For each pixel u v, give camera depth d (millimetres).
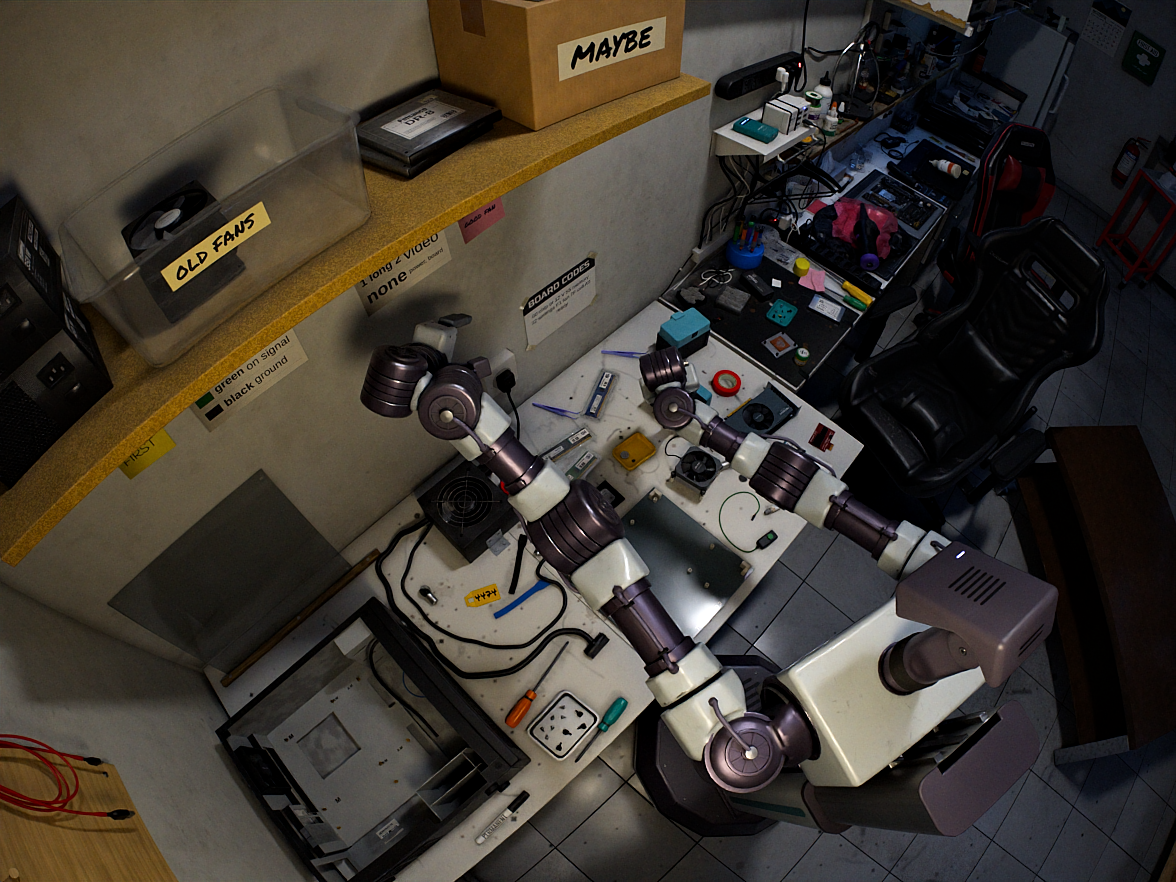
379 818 873
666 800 1326
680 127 1139
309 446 941
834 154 1892
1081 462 1564
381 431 1066
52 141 365
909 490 1615
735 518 1207
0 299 283
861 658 600
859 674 590
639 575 687
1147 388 2269
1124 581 1309
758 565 1147
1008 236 1452
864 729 553
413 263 869
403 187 542
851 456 1276
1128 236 2792
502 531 1189
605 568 696
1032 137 1696
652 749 1395
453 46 591
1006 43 2412
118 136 422
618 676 1039
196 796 663
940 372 1796
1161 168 2270
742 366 1428
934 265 2752
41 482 365
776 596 1847
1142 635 1199
